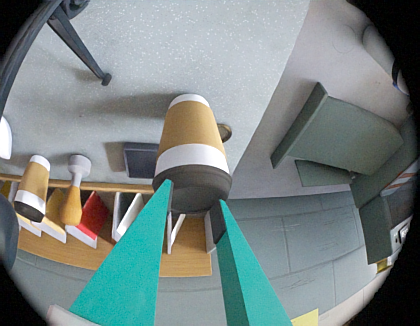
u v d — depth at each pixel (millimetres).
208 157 154
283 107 309
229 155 308
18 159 273
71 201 238
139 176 321
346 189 674
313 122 327
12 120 194
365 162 389
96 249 450
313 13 165
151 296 53
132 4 119
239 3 125
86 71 167
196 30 148
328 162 413
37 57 134
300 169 429
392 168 361
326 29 181
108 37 142
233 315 64
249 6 127
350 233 608
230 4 127
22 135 224
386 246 338
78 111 210
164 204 105
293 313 436
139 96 205
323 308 437
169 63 175
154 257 70
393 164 357
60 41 130
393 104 274
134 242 72
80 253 433
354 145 351
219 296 466
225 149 294
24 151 256
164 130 184
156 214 94
